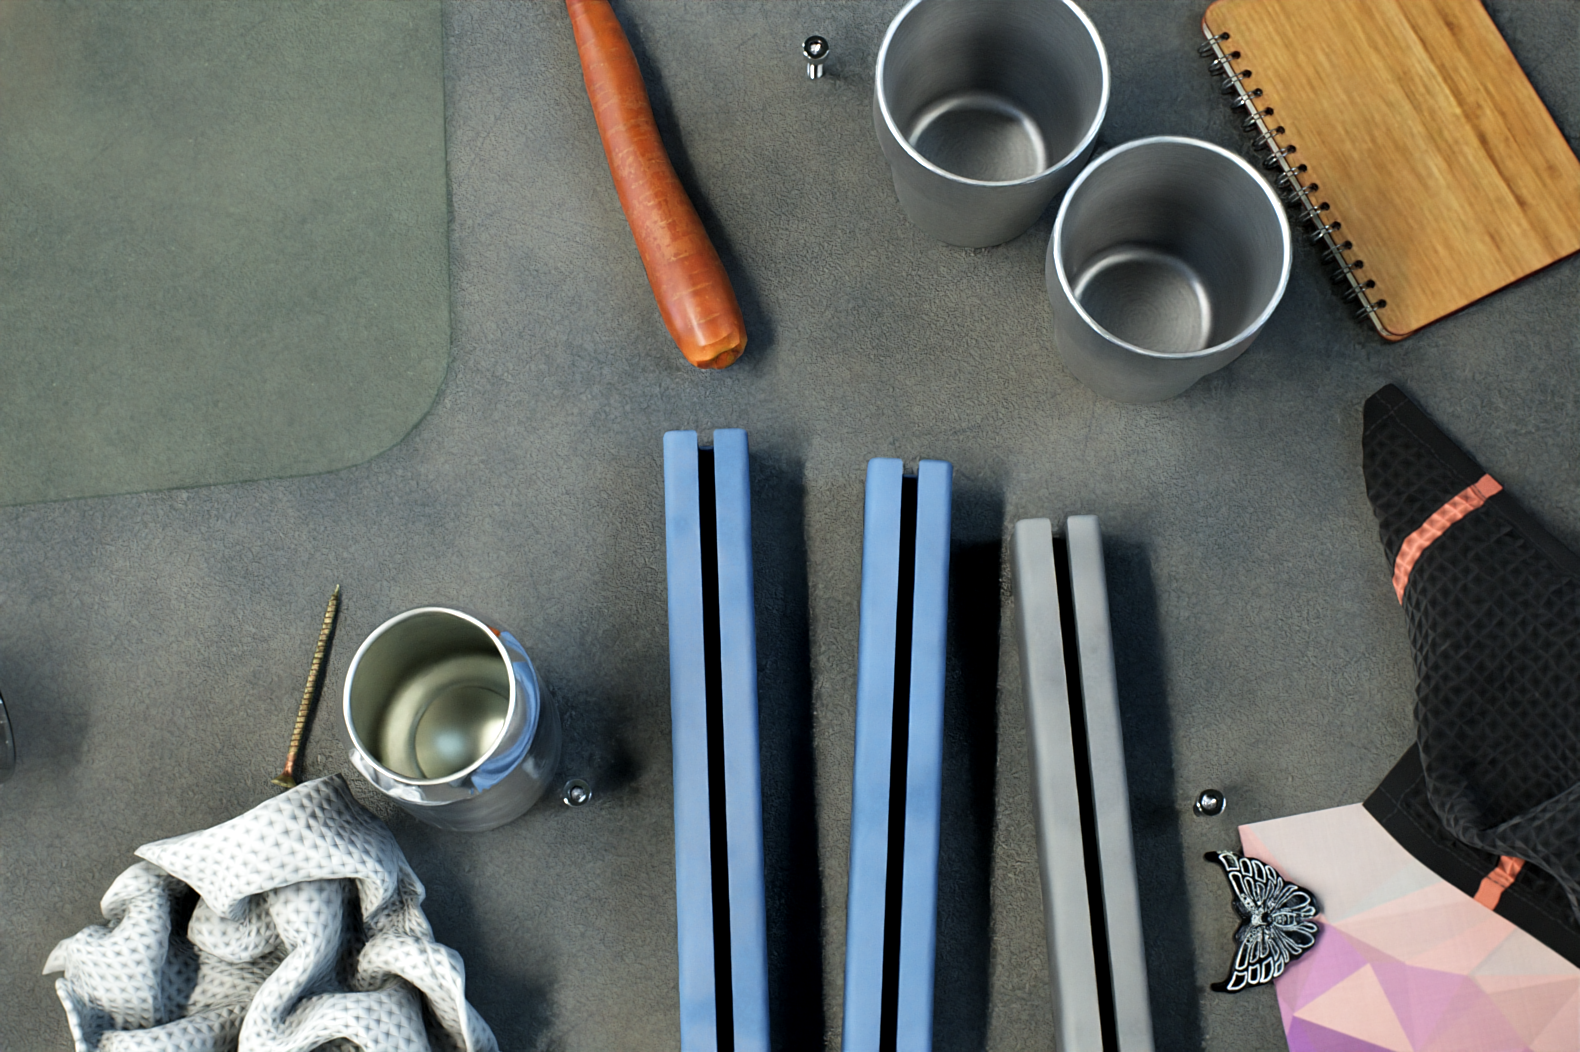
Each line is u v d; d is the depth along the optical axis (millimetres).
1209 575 940
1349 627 936
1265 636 935
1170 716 929
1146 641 935
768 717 930
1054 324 951
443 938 913
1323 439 951
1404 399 947
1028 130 971
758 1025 872
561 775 925
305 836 861
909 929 879
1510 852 882
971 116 972
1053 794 889
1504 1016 902
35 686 934
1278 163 973
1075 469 949
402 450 953
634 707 931
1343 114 969
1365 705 929
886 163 977
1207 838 919
